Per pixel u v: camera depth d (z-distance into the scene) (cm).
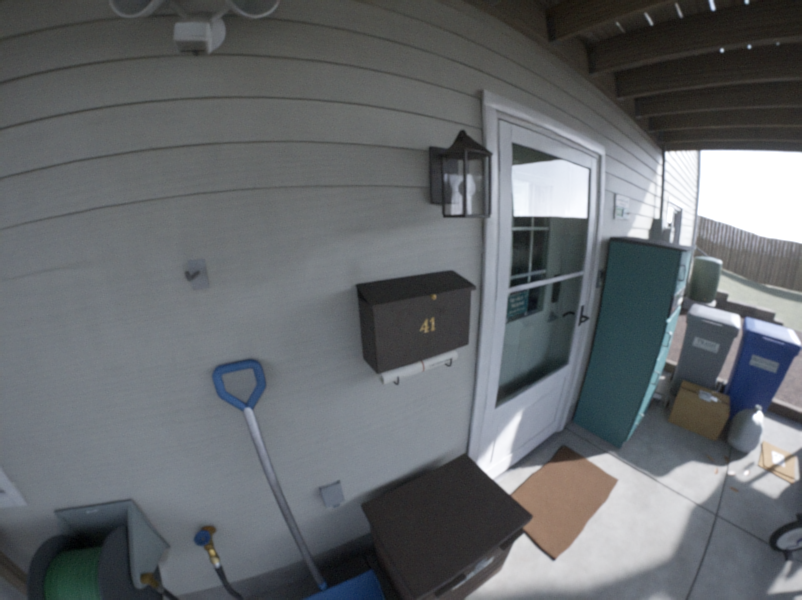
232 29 44.2
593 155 128.7
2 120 22.0
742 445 117.5
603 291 171.7
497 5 72.0
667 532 92.2
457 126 82.3
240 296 62.6
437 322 81.2
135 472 53.7
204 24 33.2
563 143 113.1
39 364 36.9
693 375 181.0
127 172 42.5
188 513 63.7
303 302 71.0
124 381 50.0
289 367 73.3
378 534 79.3
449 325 83.9
